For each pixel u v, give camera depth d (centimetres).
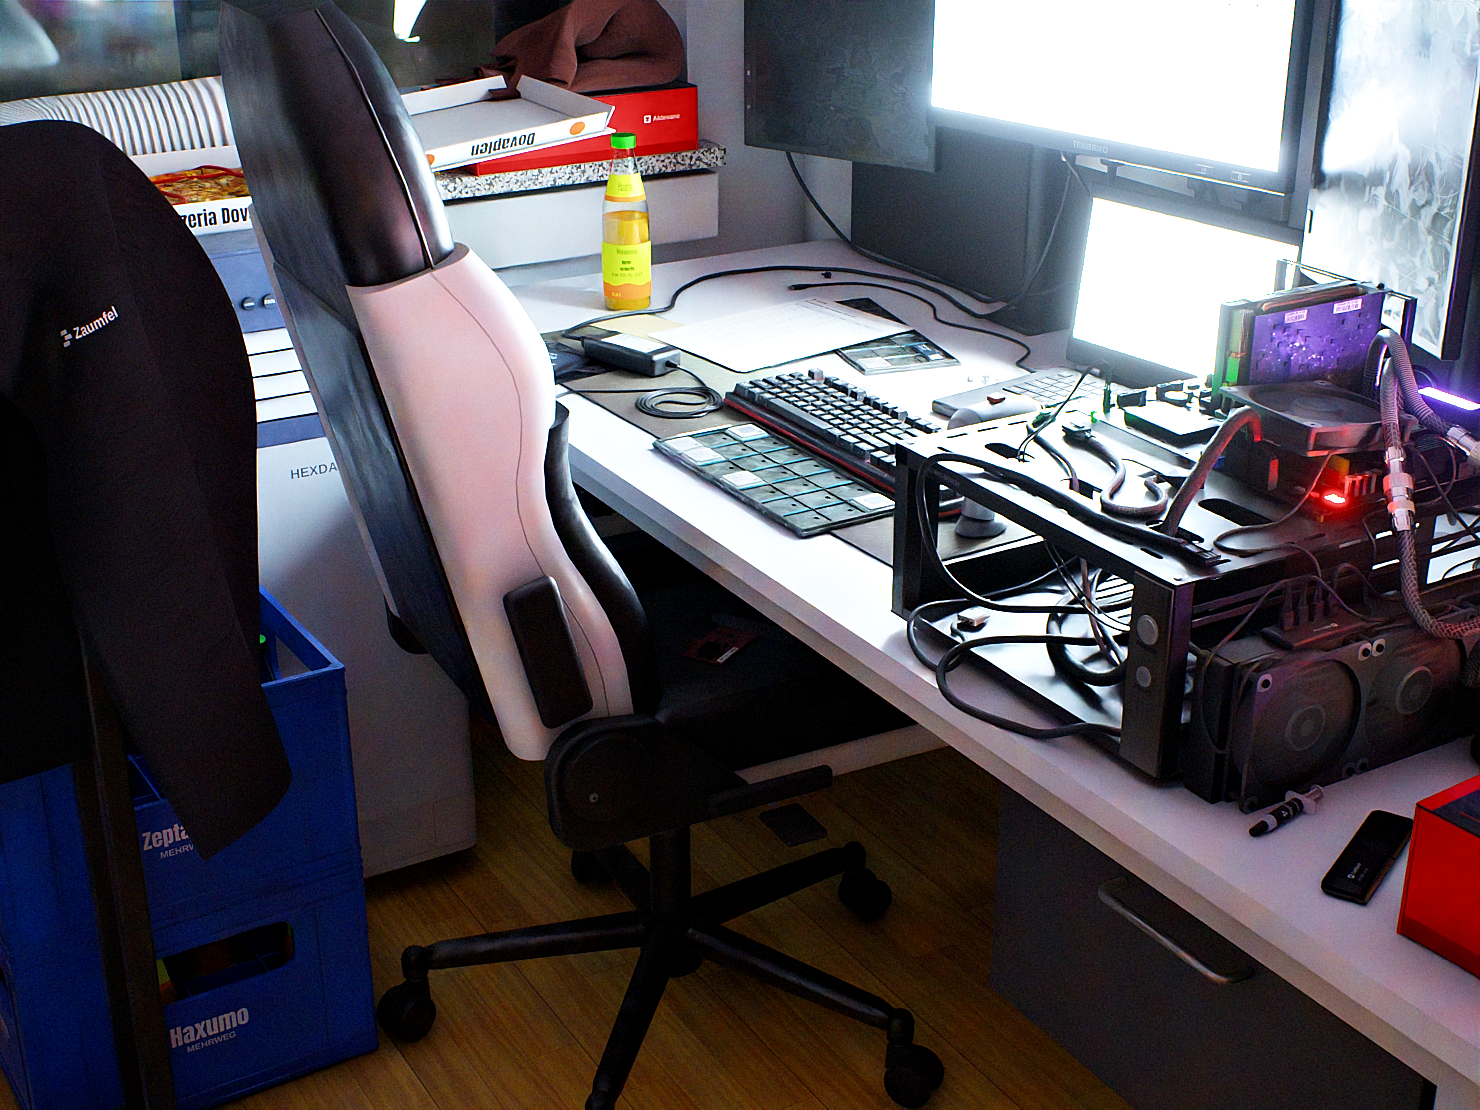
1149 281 238.5
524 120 271.3
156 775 180.2
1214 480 167.4
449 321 179.1
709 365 255.5
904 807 297.6
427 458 183.2
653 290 290.0
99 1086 223.2
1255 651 150.5
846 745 217.0
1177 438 173.5
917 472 176.4
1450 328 188.2
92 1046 221.0
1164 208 235.3
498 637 192.6
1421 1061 132.3
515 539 189.6
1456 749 161.0
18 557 184.2
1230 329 173.6
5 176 160.9
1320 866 144.7
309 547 249.8
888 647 178.8
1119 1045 182.7
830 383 240.0
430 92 281.3
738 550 199.6
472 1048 243.9
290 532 247.8
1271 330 173.6
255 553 193.1
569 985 256.0
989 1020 249.0
